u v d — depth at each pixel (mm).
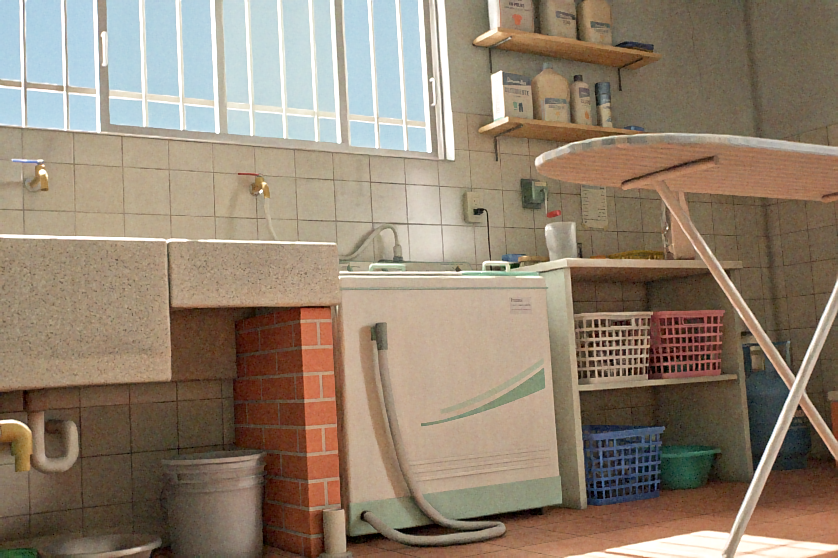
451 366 3127
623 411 4130
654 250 4330
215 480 2700
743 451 3827
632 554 2528
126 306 2495
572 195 4116
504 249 3897
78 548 2655
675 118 4501
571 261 3418
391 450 2979
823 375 4480
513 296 3288
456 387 3128
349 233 3539
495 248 3875
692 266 3730
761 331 2029
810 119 4544
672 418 4141
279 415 2921
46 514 2900
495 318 3239
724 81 4707
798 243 4594
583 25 4125
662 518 3074
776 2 4705
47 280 2402
